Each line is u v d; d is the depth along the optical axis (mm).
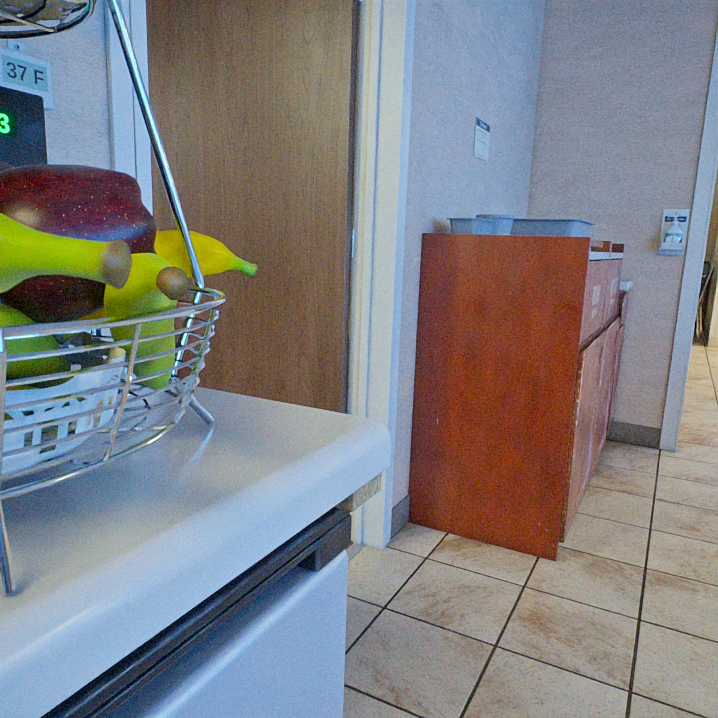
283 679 436
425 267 2115
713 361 6098
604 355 2478
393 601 1800
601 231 3265
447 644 1613
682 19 2942
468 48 2285
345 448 426
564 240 1883
